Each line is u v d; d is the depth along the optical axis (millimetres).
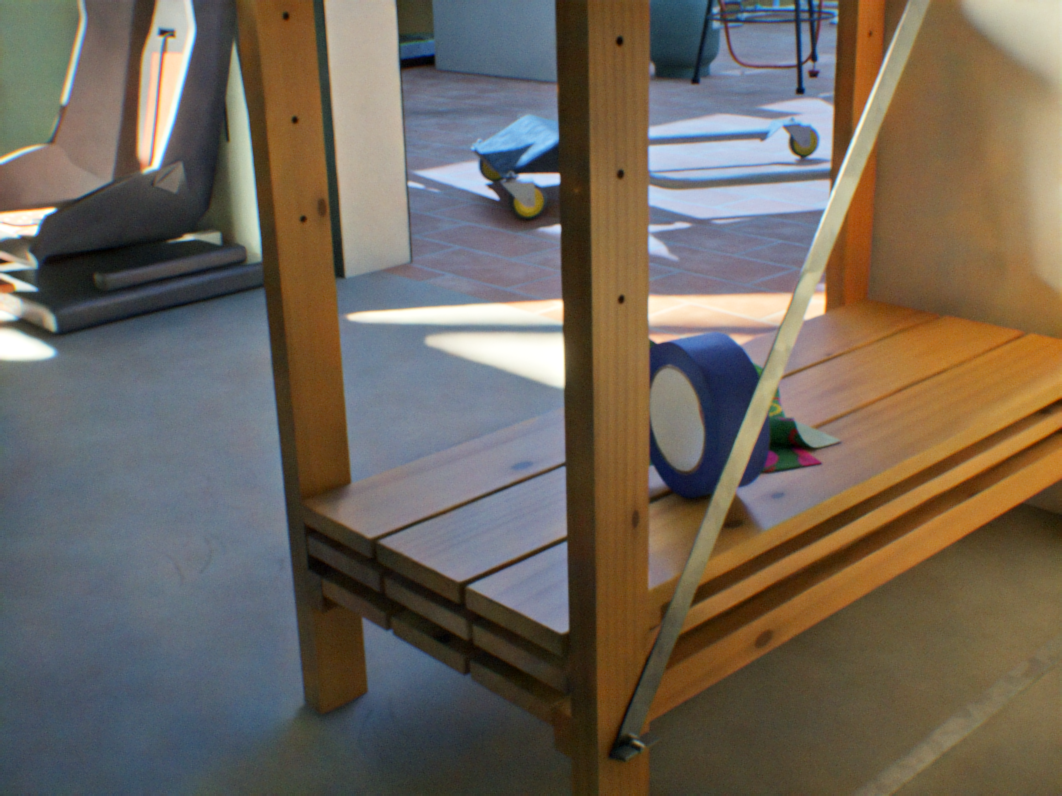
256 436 1690
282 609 1275
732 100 4247
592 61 712
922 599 1259
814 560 1022
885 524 1112
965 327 1397
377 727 1089
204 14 2122
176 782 1028
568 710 871
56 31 2951
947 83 1387
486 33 4950
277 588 1314
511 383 1847
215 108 2198
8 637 1240
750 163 3270
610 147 736
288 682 1156
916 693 1113
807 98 4242
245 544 1406
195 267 2259
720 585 958
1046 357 1302
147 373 1929
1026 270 1375
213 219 2661
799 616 1010
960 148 1394
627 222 759
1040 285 1368
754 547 963
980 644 1182
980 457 1164
